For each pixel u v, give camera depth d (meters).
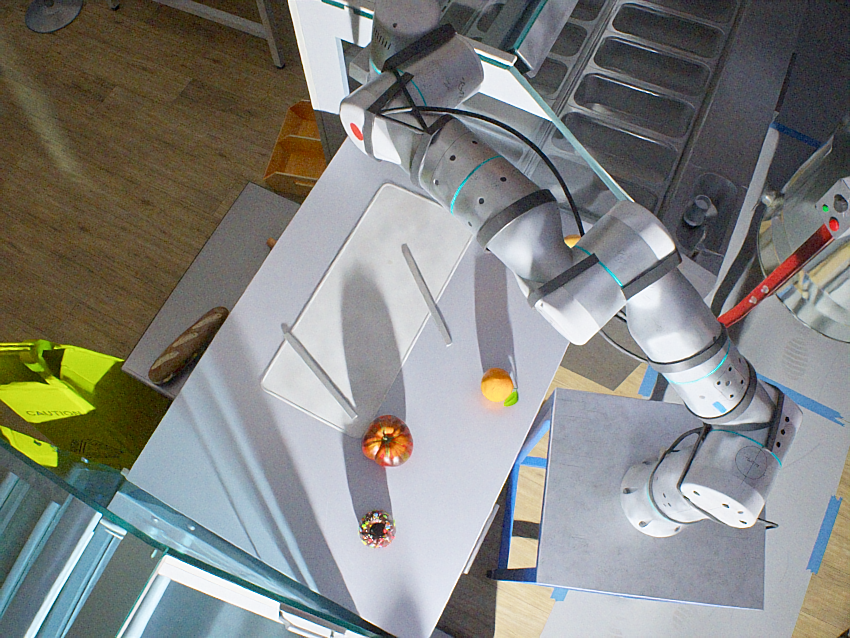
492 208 0.836
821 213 1.668
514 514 2.281
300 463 1.334
